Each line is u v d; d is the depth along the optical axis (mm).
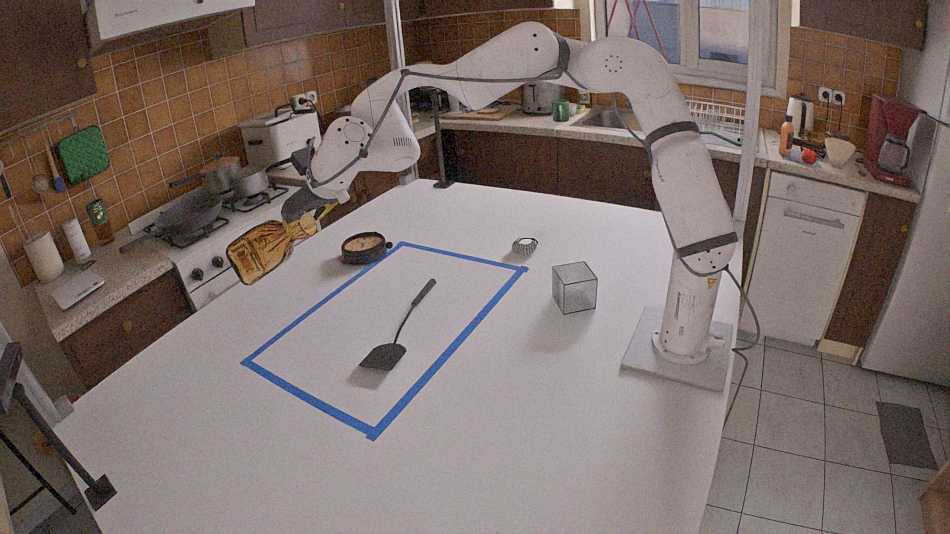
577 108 2209
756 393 1678
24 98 809
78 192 1251
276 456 682
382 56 2564
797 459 1349
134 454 655
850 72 1582
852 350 1709
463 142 2266
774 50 1821
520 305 1024
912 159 1315
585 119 2096
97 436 682
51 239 1108
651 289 1034
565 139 1985
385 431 733
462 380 833
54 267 1115
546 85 2128
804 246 1615
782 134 1536
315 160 654
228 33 1504
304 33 1702
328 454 689
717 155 1643
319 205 764
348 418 760
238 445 698
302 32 1691
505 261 1196
